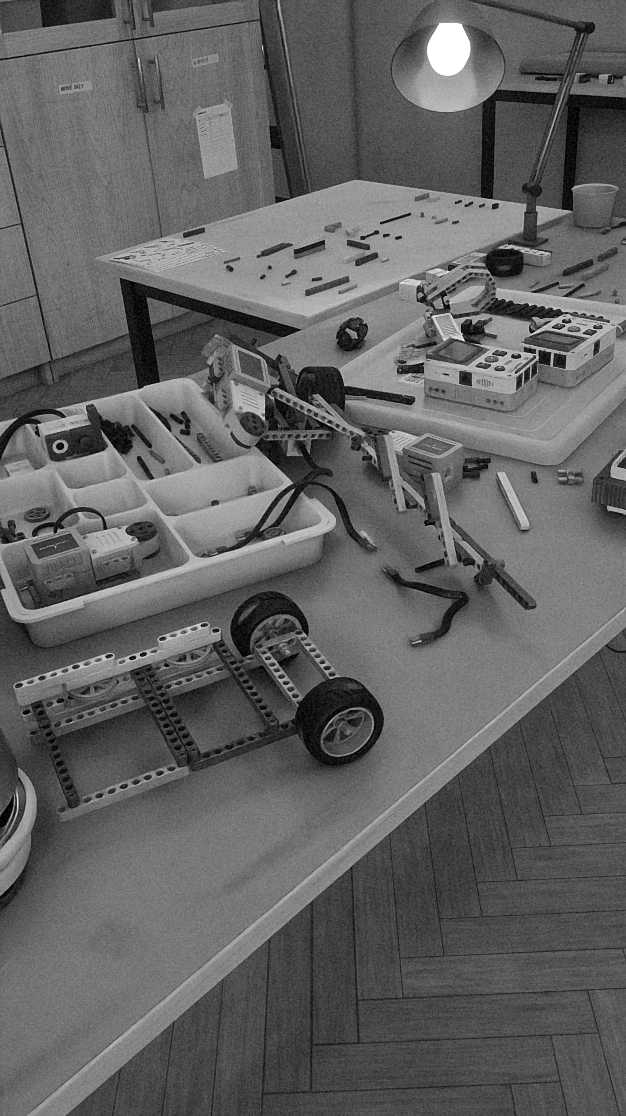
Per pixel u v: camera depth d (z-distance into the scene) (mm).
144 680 713
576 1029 1266
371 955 1375
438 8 1341
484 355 1126
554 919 1404
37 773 686
